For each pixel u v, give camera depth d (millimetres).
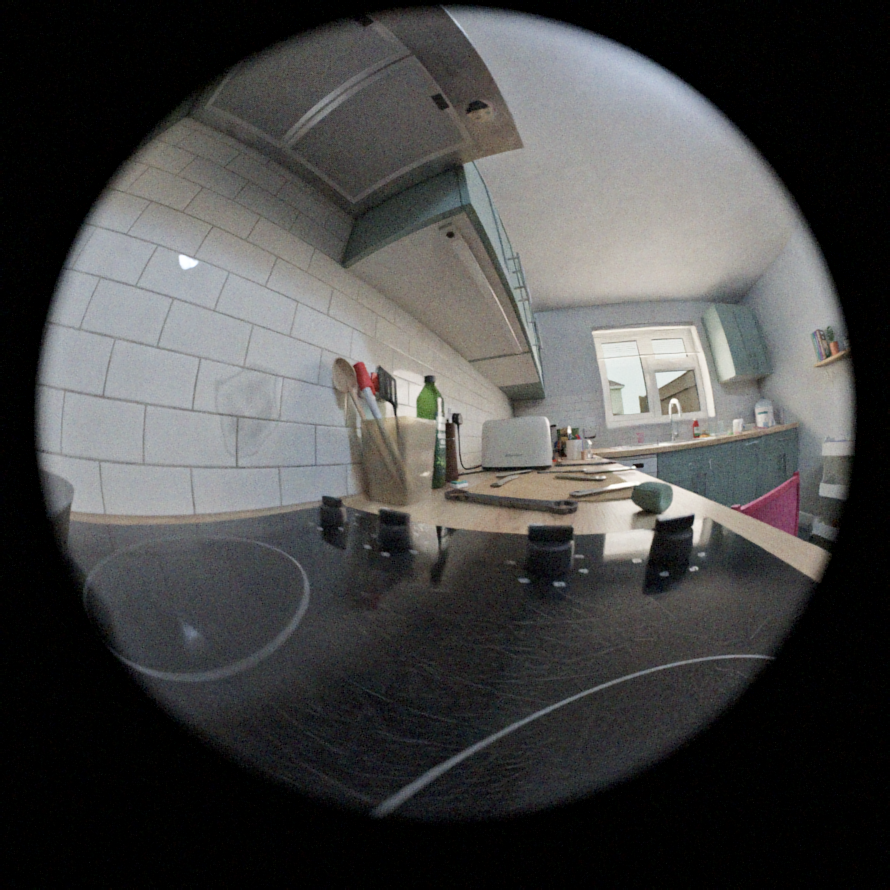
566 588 106
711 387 1274
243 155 131
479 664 59
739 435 755
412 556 174
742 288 750
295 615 77
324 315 409
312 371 386
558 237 1174
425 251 427
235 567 101
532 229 1145
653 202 610
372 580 131
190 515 161
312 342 386
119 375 79
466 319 738
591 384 1918
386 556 171
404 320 671
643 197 614
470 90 122
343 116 152
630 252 1113
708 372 1295
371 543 197
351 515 284
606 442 1799
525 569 141
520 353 1034
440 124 207
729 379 1069
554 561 126
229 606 61
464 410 1045
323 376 409
